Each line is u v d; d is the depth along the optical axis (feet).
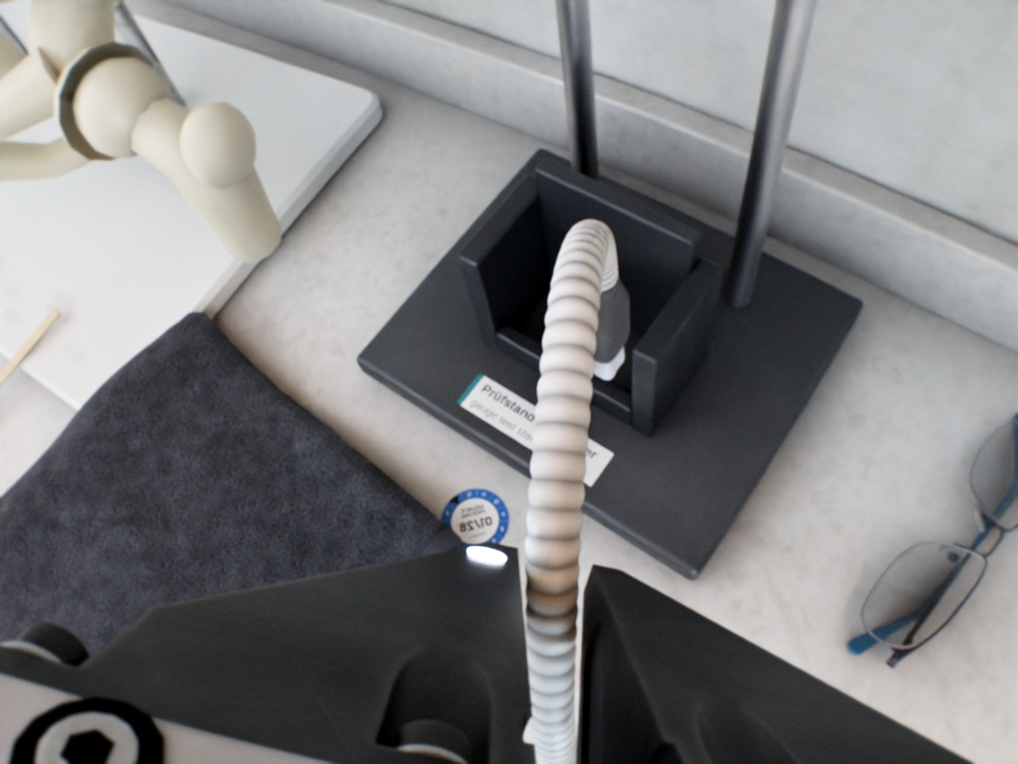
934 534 1.044
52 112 1.087
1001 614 0.984
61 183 1.520
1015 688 0.943
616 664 0.270
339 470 1.144
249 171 1.109
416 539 1.074
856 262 1.201
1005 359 1.134
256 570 1.076
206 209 1.114
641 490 1.074
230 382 1.231
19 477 1.299
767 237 1.285
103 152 1.079
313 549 1.091
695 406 1.114
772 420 1.088
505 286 1.099
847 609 1.021
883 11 0.892
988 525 1.021
